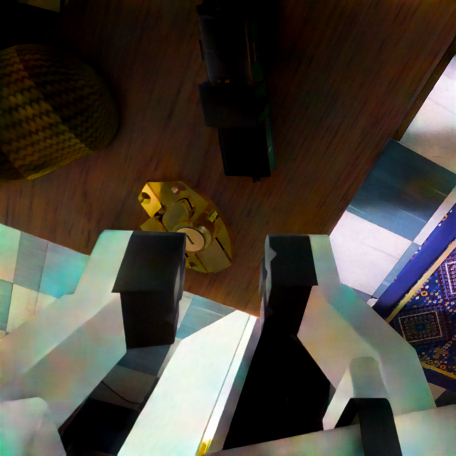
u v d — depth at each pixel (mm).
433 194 1212
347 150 203
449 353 1580
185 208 209
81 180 209
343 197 217
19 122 178
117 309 63
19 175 195
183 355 1379
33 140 183
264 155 186
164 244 73
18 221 221
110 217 221
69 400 60
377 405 51
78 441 1689
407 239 1299
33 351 50
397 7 170
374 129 198
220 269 230
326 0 169
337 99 190
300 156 204
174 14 170
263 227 226
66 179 208
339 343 73
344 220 1253
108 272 64
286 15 171
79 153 190
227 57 152
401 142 1124
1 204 215
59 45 175
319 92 188
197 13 170
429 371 1631
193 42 176
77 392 61
